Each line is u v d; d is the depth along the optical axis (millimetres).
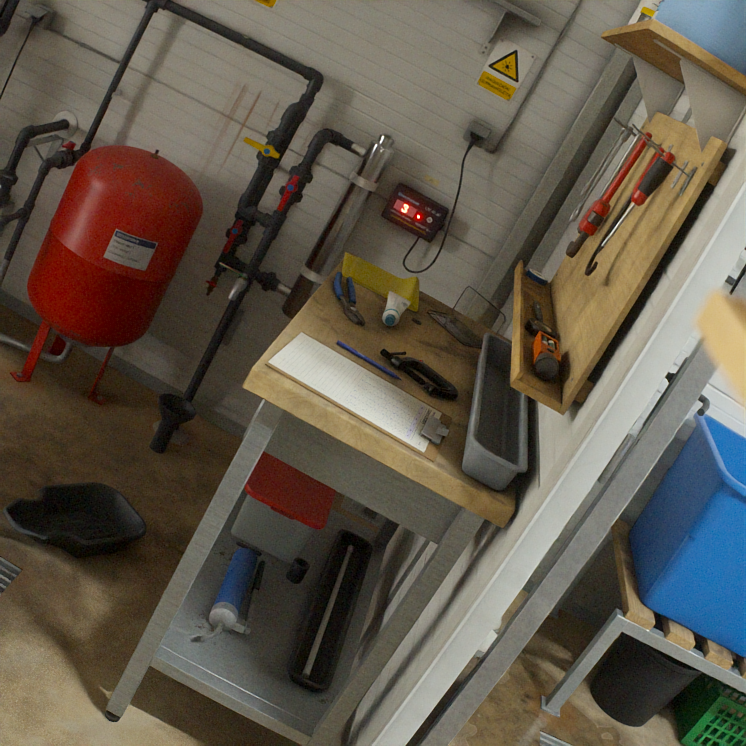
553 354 1775
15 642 2061
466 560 1898
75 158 2989
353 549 2660
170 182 2822
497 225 3064
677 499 2890
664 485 3064
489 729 2624
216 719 2175
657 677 2850
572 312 2017
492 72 2921
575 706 2920
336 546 2578
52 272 2842
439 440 1782
